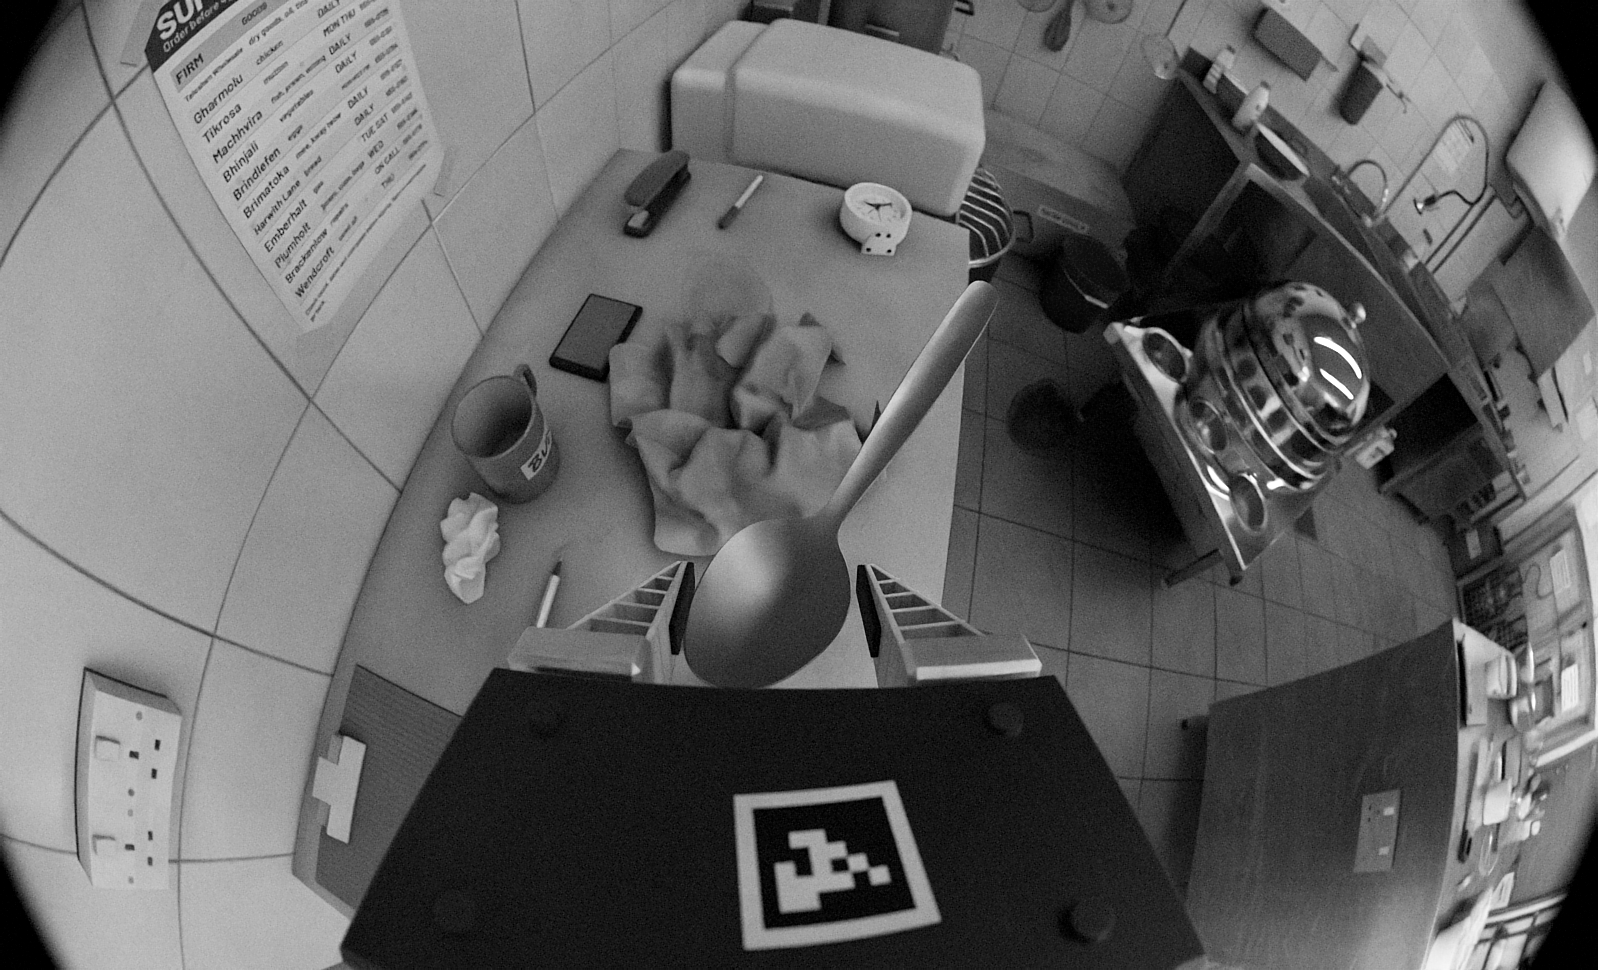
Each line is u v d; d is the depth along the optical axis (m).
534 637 0.100
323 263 0.289
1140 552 1.386
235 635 0.256
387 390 0.417
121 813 0.091
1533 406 0.971
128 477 0.145
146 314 0.139
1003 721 0.077
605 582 0.458
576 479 0.494
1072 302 1.590
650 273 0.609
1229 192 1.066
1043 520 1.388
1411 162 0.883
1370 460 1.728
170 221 0.136
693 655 0.138
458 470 0.481
